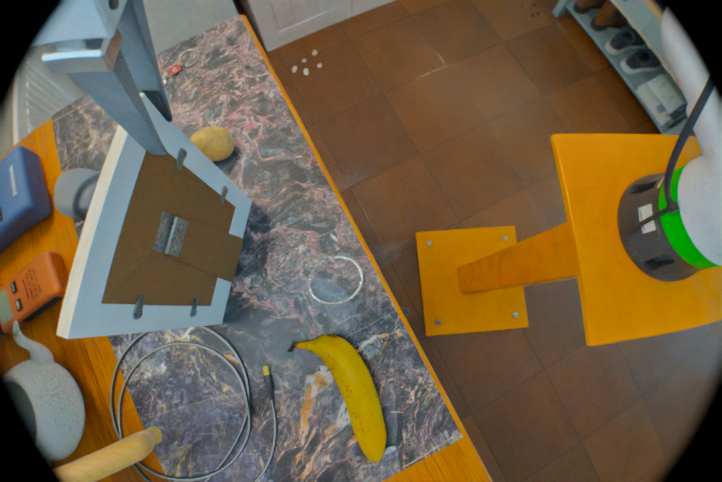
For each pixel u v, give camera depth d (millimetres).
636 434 1179
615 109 1456
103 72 130
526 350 1252
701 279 414
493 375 1235
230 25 471
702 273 415
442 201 1366
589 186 440
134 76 185
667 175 254
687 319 403
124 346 383
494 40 1522
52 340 383
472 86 1470
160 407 370
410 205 1363
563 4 1477
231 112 442
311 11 1412
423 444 363
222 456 360
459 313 1267
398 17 1546
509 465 1169
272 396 367
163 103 210
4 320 360
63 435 311
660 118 1332
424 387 375
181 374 377
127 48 164
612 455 1166
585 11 1440
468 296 1279
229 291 396
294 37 1502
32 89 700
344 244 407
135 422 366
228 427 366
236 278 399
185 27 1125
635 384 1219
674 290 411
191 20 1112
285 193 420
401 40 1518
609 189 439
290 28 1442
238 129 437
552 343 1256
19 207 371
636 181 429
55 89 817
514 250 813
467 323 1259
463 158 1402
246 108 443
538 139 1421
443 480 356
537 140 1420
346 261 403
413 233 1340
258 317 390
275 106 443
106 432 363
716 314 404
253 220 413
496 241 1320
